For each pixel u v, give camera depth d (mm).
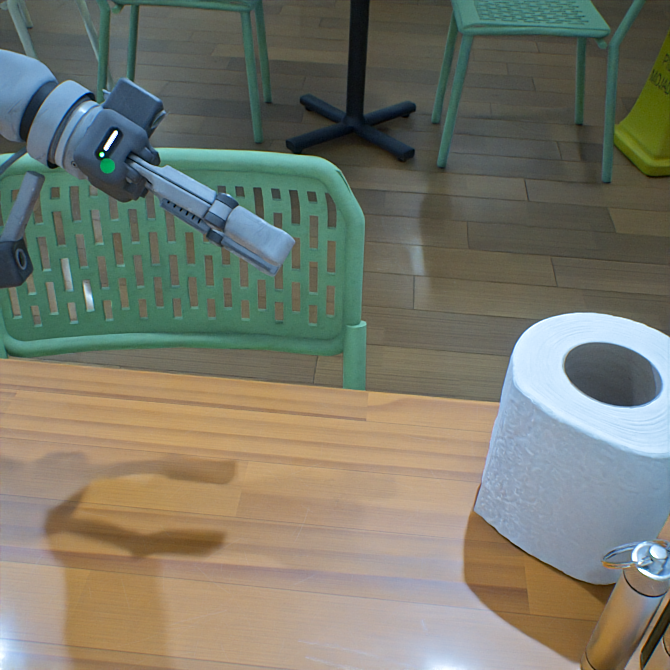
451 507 474
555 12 2262
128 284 867
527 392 397
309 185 811
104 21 2246
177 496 473
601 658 377
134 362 1685
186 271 864
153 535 451
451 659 398
